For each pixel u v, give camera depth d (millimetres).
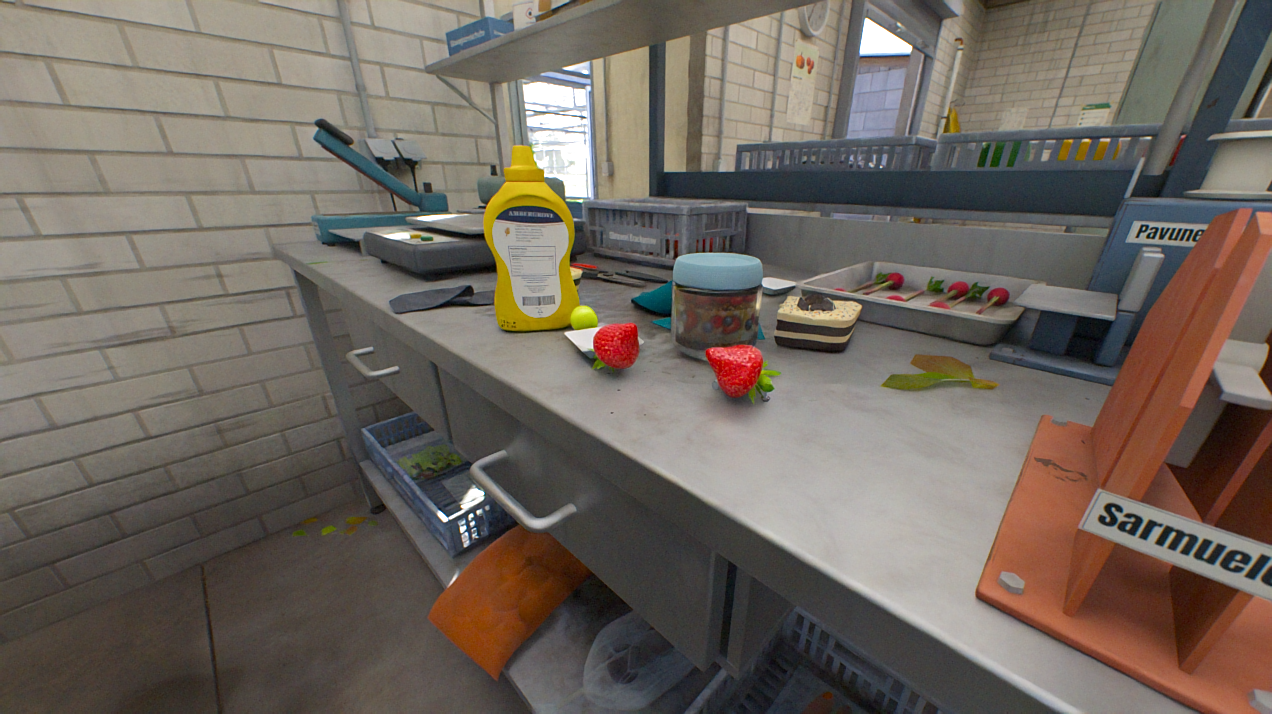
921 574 202
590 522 377
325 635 1108
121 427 1111
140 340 1093
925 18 3536
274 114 1143
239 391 1253
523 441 425
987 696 168
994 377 408
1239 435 184
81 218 976
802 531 227
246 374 1254
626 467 295
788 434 313
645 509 312
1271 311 166
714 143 2341
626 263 937
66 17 892
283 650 1072
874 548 217
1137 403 198
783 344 473
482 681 1010
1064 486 253
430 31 1326
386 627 1129
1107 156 661
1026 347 459
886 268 769
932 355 451
